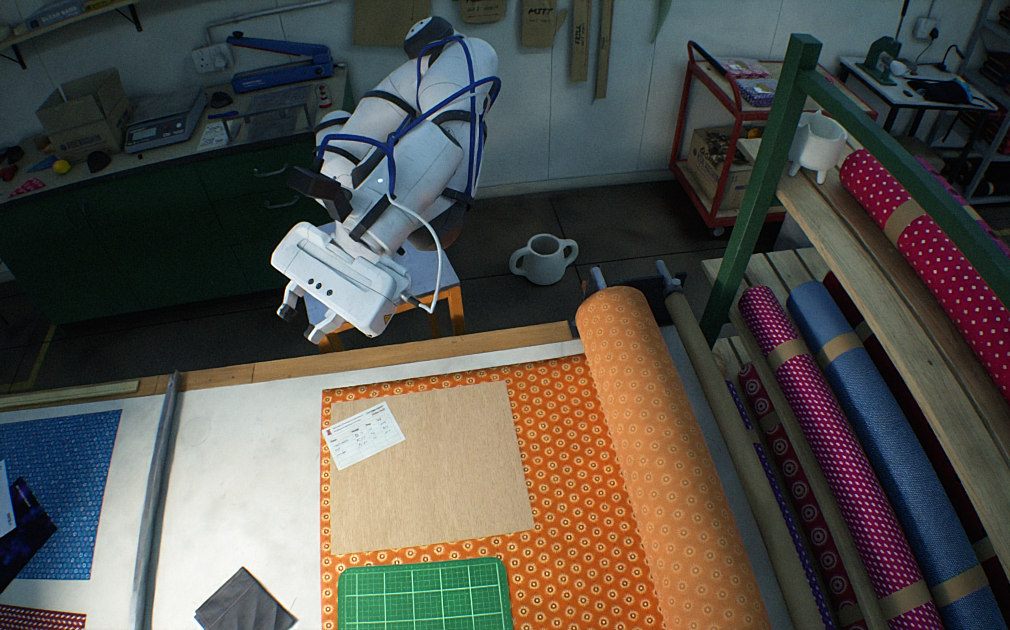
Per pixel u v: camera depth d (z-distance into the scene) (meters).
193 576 0.915
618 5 2.301
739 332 1.208
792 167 0.978
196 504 1.014
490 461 1.067
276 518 0.998
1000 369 0.620
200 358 2.396
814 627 0.691
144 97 2.249
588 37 2.383
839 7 2.352
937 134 3.058
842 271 0.821
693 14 2.361
